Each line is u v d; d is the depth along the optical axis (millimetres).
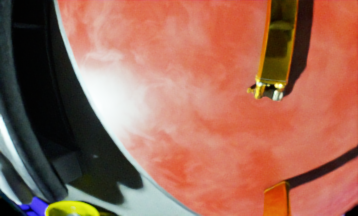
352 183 88
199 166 151
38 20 919
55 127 813
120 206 688
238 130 147
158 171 160
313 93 134
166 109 168
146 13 185
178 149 159
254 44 155
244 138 144
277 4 140
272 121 140
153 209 640
